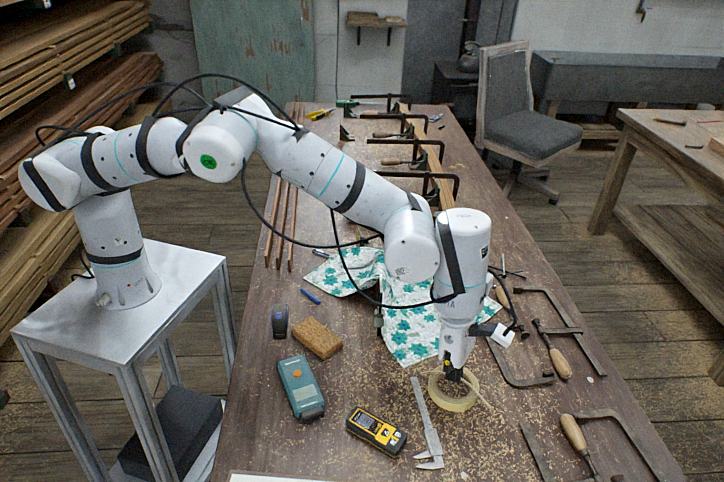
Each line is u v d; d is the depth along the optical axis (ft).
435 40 13.425
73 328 3.667
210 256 4.508
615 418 3.278
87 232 3.501
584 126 13.791
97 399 6.321
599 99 13.093
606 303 8.448
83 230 3.505
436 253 2.728
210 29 11.045
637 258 9.665
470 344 3.186
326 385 3.421
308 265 4.575
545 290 4.387
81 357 3.534
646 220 9.652
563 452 3.074
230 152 2.583
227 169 2.646
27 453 5.685
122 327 3.700
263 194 11.095
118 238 3.586
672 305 8.491
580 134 10.864
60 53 7.907
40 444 5.758
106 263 3.641
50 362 3.895
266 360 3.584
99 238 3.525
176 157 2.685
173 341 7.220
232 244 9.380
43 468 5.520
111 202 3.470
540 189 11.252
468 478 2.900
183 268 4.339
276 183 5.922
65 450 5.718
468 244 2.673
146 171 2.824
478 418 3.254
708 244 9.013
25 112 8.016
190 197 10.817
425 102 14.418
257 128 2.838
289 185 5.779
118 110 9.958
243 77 11.717
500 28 13.391
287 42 11.347
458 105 13.780
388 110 8.028
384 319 3.868
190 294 4.062
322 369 3.539
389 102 7.952
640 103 13.262
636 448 3.096
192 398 5.447
